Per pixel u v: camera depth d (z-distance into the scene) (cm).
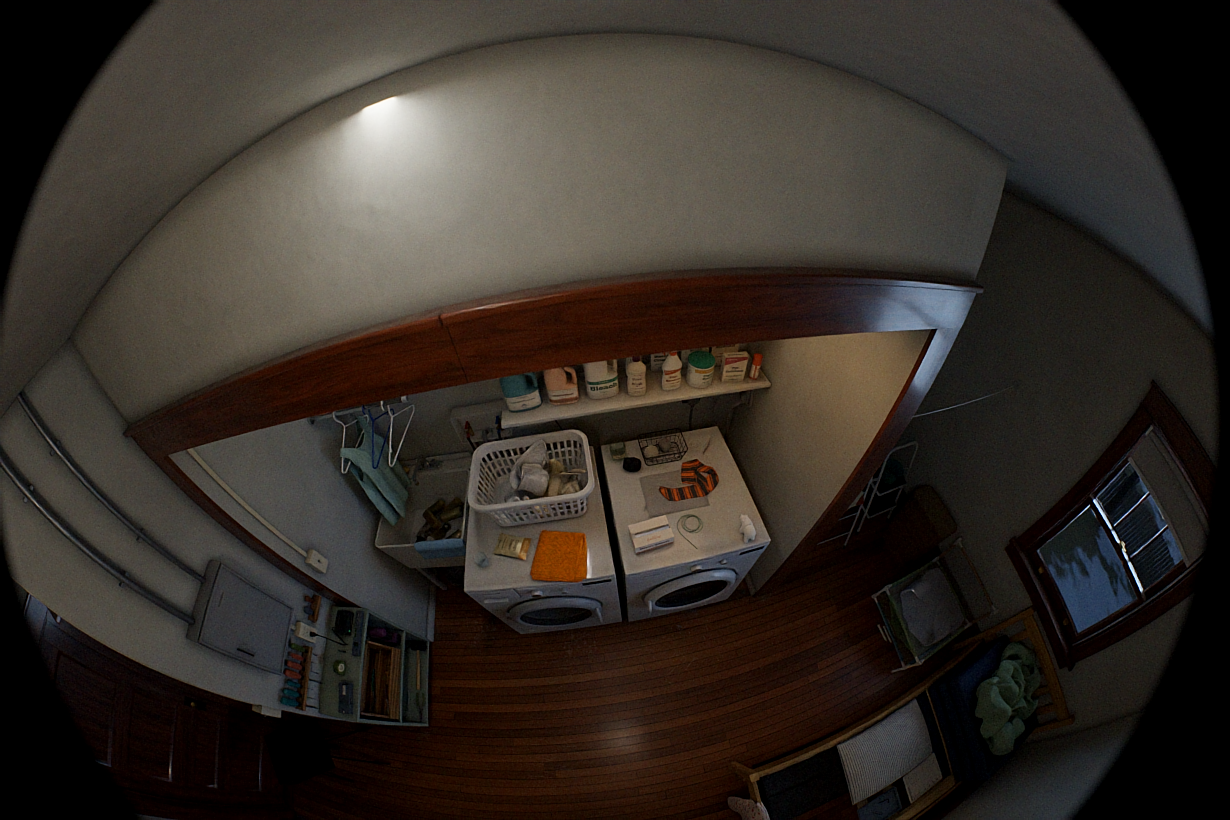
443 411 183.5
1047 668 61.6
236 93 10.3
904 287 55.6
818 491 134.7
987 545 137.4
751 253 51.2
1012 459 121.4
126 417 41.1
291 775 73.6
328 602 129.1
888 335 84.4
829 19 14.5
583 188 41.6
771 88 32.2
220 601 62.9
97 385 30.2
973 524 151.7
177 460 58.3
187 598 53.3
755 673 175.4
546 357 57.6
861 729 115.5
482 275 48.0
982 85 12.0
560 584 142.0
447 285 47.9
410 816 106.7
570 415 159.3
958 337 155.6
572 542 150.3
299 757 83.3
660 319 55.7
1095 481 60.6
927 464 197.7
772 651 183.8
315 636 105.9
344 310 46.3
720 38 26.6
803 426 141.9
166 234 24.2
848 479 113.7
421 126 31.3
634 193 42.9
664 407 207.2
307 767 80.7
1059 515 83.1
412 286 46.7
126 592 29.8
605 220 45.2
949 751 80.4
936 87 19.5
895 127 34.1
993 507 135.4
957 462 168.1
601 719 165.1
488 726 160.8
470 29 19.5
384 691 129.3
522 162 37.7
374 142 30.9
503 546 150.9
